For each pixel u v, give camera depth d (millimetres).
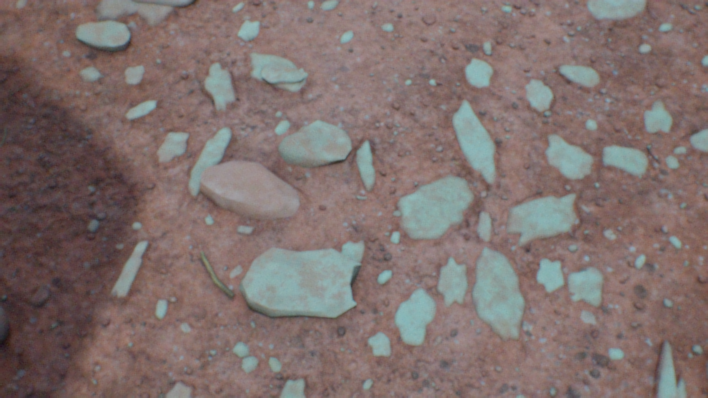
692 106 1063
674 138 1029
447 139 1016
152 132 1014
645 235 941
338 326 864
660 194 977
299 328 860
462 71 1086
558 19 1150
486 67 1085
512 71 1090
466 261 912
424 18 1141
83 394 813
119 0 1139
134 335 852
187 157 992
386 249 921
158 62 1081
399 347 852
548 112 1045
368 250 919
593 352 856
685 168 1002
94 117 1026
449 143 1011
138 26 1119
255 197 932
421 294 884
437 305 879
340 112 1041
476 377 836
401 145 1013
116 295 877
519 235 932
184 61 1085
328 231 936
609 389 832
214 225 935
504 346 854
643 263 916
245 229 930
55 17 1126
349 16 1144
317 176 977
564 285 898
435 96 1062
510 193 974
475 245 928
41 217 934
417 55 1105
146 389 817
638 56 1111
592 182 985
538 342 861
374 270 906
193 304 876
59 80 1059
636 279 908
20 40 1098
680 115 1052
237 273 892
